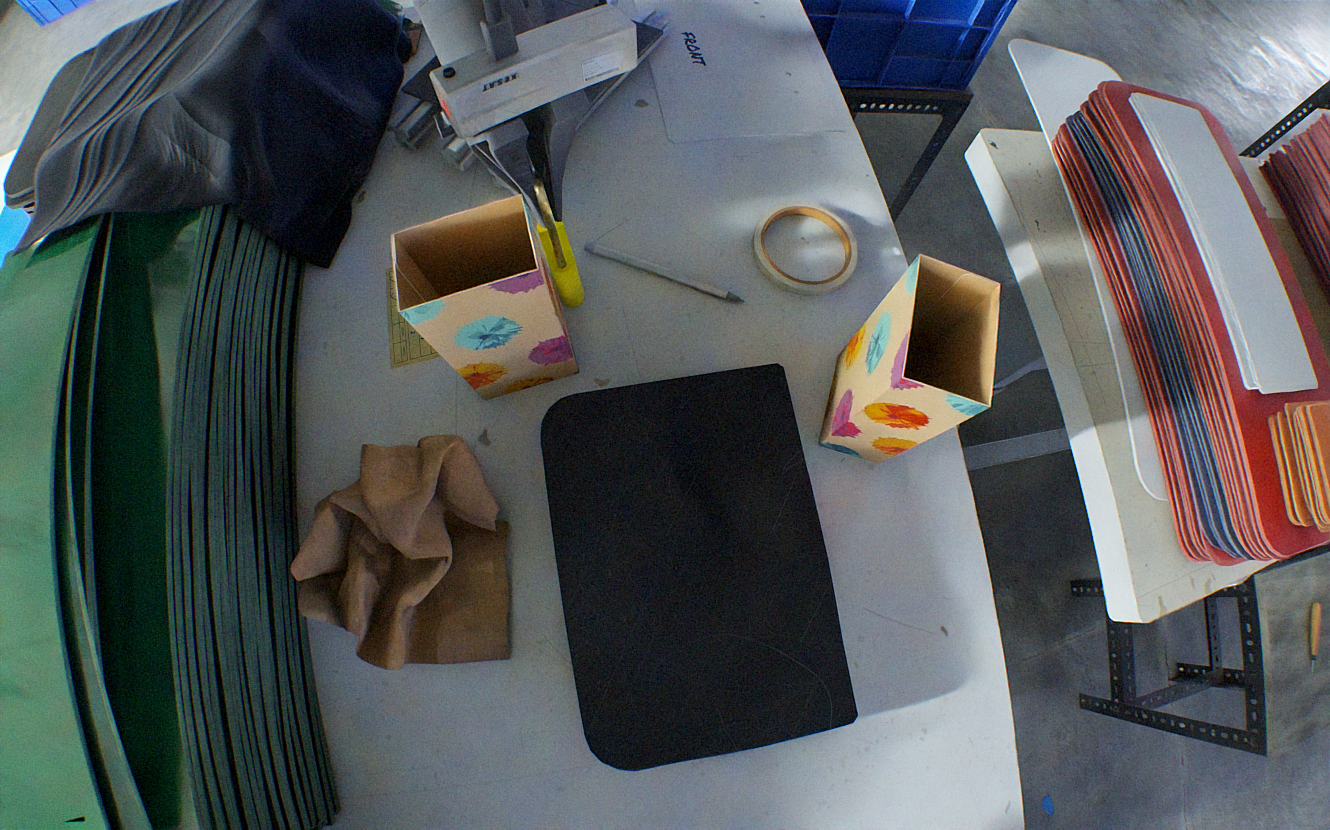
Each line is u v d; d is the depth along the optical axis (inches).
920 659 14.82
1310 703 22.30
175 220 12.10
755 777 13.74
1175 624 43.25
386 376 16.69
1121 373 17.70
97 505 9.76
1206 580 15.59
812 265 18.39
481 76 7.70
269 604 13.09
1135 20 73.09
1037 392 49.81
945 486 16.36
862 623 15.10
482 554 14.87
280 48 13.10
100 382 10.65
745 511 14.48
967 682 14.62
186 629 9.46
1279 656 23.30
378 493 12.79
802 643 13.53
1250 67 74.30
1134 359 17.77
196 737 8.78
